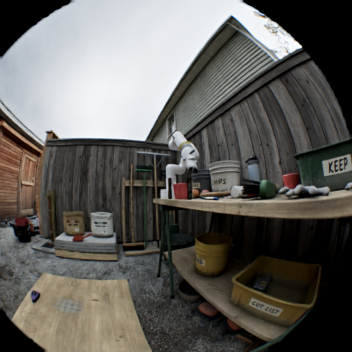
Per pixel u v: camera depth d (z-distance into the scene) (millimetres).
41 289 410
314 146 254
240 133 885
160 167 2191
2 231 840
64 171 1675
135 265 1229
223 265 576
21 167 2116
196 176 1035
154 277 999
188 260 839
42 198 1492
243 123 834
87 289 666
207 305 507
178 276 1000
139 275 1022
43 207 1483
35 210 2888
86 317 362
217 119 1154
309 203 96
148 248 1715
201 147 1478
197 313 478
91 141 1843
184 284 843
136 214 1983
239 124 880
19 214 1958
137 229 1962
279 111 466
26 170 2407
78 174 1751
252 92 642
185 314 488
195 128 1559
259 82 527
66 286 605
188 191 597
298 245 329
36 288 383
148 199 2069
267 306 141
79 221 1407
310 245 231
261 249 625
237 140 930
